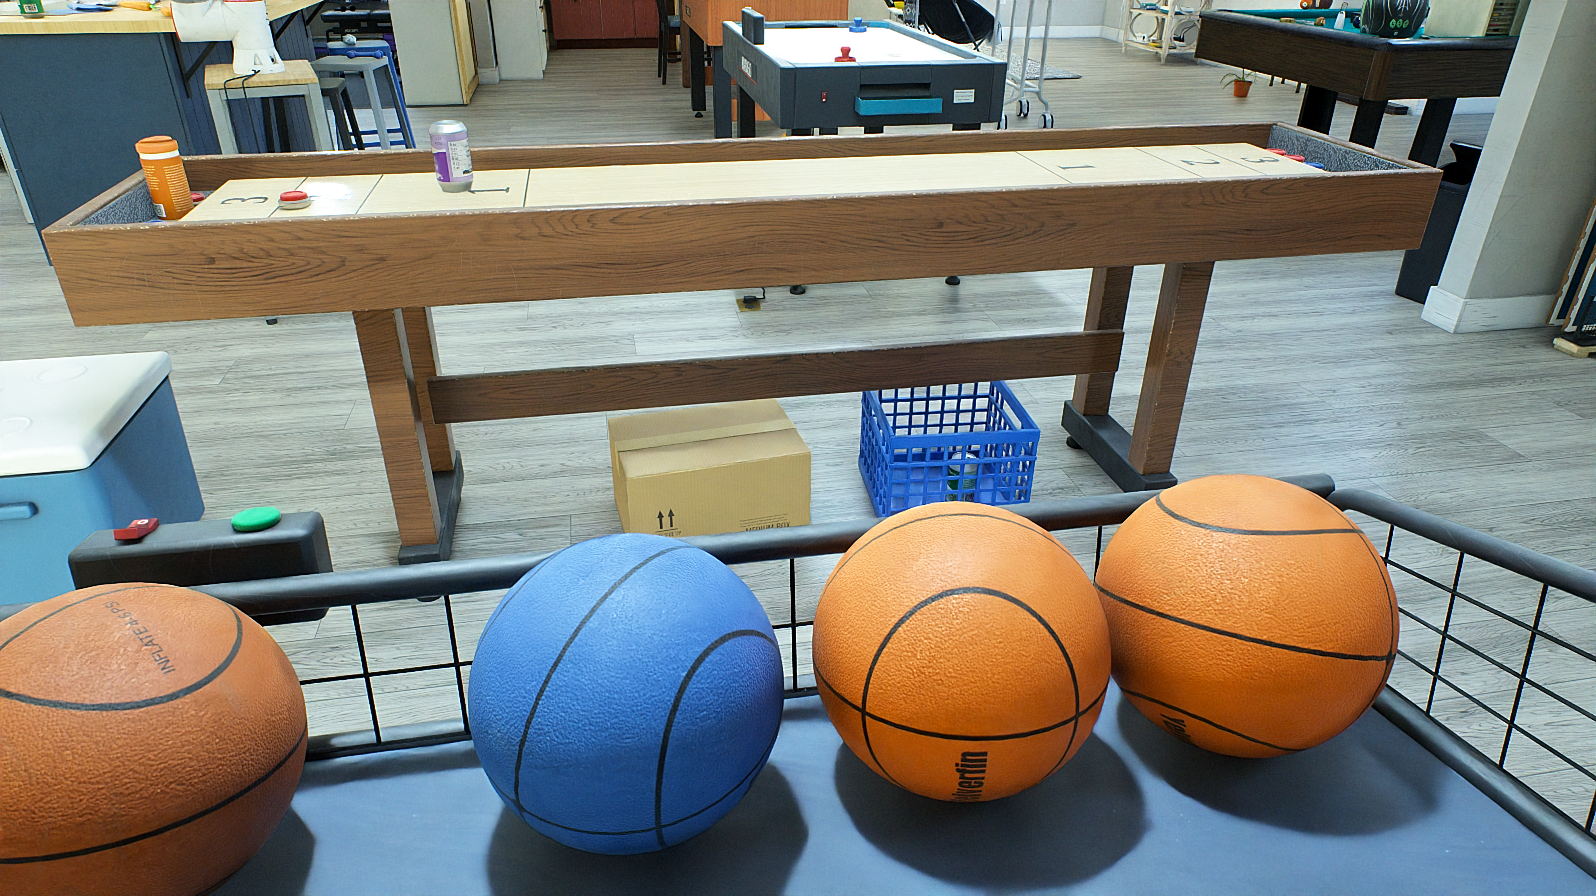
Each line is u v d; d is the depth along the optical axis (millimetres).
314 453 2569
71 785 451
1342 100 7378
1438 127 4527
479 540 2223
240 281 1618
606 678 494
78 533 1821
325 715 1742
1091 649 552
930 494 2194
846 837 587
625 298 3595
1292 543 573
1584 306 3232
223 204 1779
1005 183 1954
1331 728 581
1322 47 4367
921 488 2420
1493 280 3295
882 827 594
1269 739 583
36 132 3349
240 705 506
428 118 6573
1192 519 603
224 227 1575
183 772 476
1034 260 1871
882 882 553
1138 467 2269
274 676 537
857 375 2196
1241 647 563
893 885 550
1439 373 3061
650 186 1914
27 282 3702
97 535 625
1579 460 2582
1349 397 2906
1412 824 586
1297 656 557
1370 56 4104
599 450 2593
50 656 472
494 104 7048
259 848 536
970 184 1945
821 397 2882
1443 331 3367
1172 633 585
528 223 1662
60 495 1779
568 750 492
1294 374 3047
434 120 6514
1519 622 589
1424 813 594
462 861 576
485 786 638
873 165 2082
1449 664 1880
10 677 464
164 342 3208
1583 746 1697
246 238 1589
